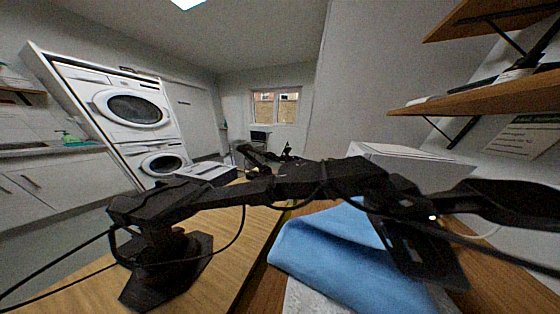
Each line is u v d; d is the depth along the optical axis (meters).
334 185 0.096
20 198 0.845
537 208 0.080
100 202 1.207
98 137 1.103
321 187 0.098
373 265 0.235
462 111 0.353
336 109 0.722
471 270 0.251
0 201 0.793
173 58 1.759
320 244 0.283
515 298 0.212
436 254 0.109
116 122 1.128
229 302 0.286
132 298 0.280
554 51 0.303
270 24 1.103
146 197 0.175
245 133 2.759
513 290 0.223
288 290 0.205
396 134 0.664
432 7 0.450
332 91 0.690
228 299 0.291
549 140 0.272
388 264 0.233
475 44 0.449
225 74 2.295
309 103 1.946
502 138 0.346
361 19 0.529
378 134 0.696
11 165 0.795
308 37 1.244
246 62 1.848
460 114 0.417
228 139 3.083
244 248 0.409
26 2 0.921
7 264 0.733
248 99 2.388
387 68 0.565
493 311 0.195
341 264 0.235
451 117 0.522
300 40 1.295
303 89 1.888
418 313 0.170
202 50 1.583
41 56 0.784
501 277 0.242
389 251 0.119
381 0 0.486
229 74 2.262
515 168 0.310
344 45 0.586
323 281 0.206
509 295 0.215
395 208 0.108
